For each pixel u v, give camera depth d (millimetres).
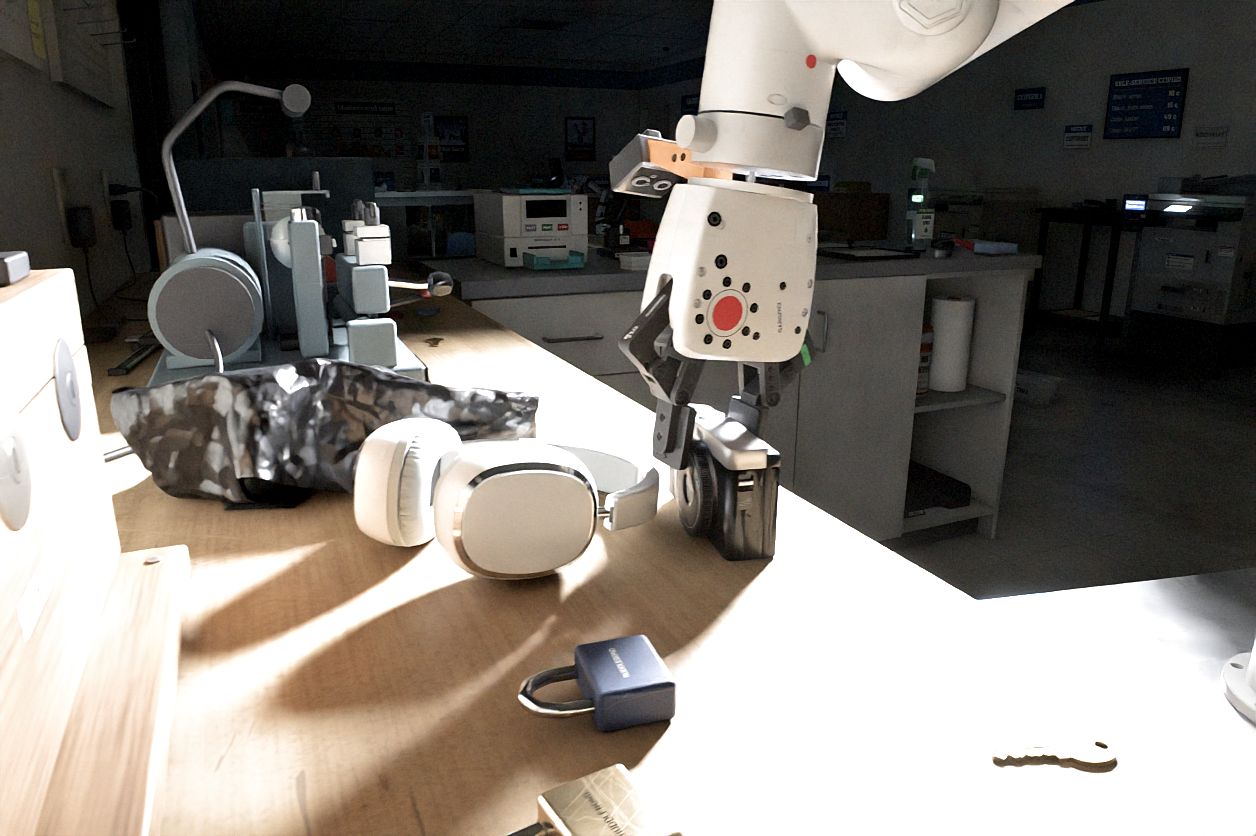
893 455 2393
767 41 452
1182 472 3283
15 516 279
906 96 528
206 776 314
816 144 478
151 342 1095
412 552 507
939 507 2663
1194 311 4835
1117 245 5448
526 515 443
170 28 5110
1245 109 5056
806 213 503
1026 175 6645
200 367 847
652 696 343
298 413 561
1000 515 2875
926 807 300
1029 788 308
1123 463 3390
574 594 457
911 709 356
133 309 1434
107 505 440
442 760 325
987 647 403
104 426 758
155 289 786
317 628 421
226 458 552
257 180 2391
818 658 395
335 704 360
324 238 879
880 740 337
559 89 12385
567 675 364
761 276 496
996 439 2618
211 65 10143
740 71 460
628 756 328
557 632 419
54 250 1206
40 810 266
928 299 2822
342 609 439
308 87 11053
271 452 536
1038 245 5993
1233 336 4748
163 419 545
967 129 7141
